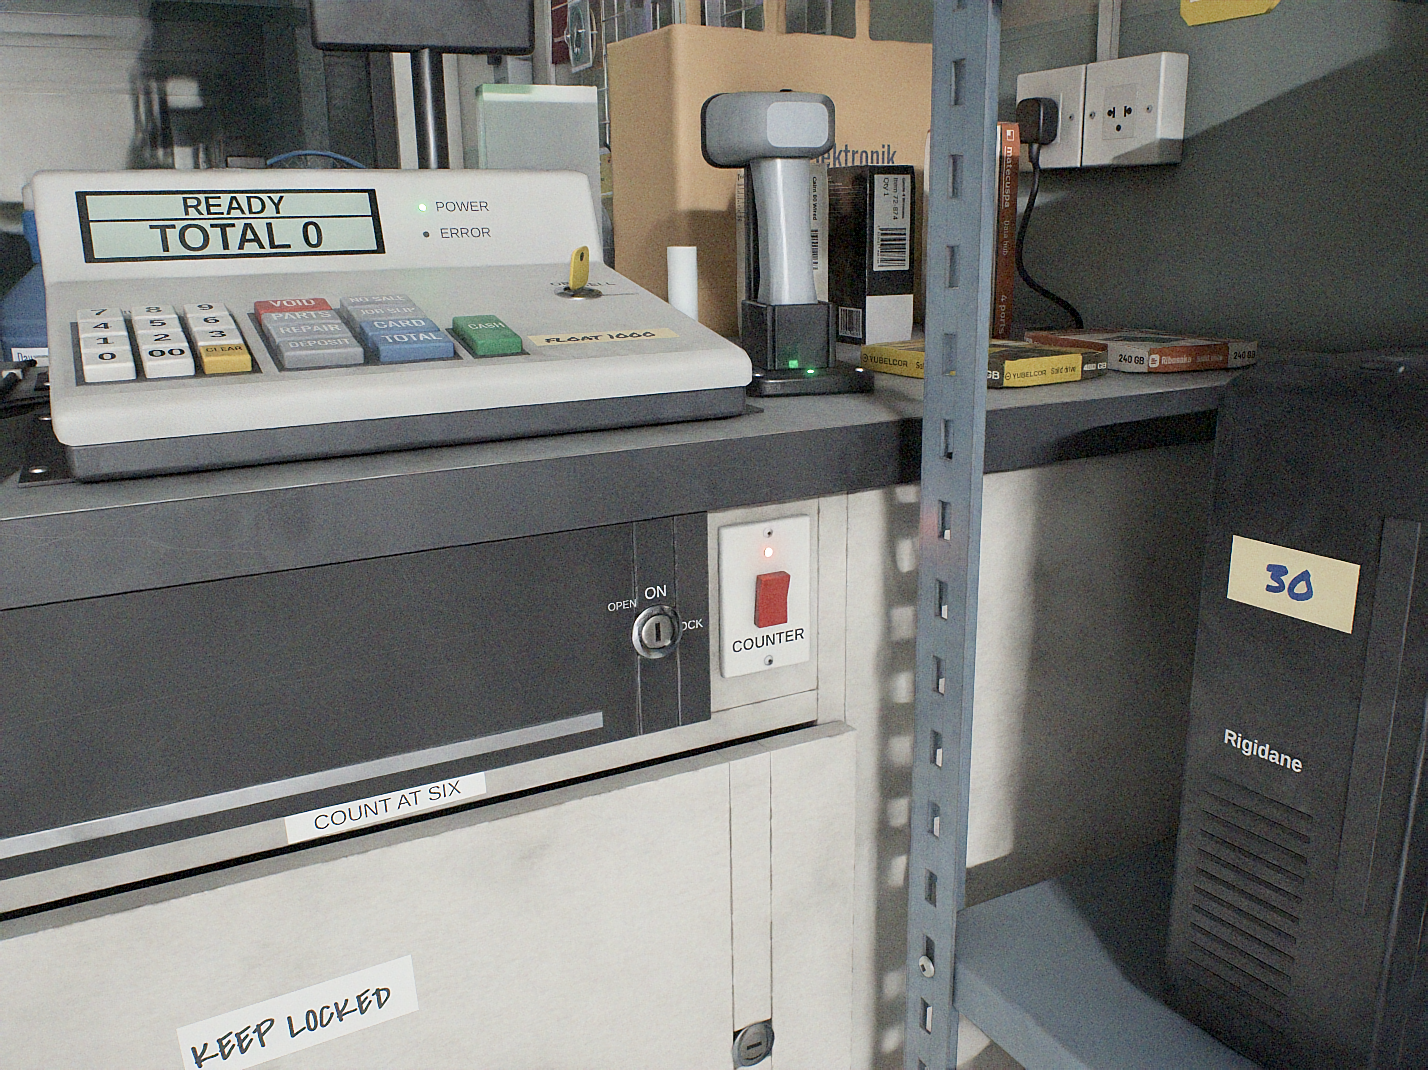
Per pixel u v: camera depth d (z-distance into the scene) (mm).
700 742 610
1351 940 448
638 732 575
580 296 648
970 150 496
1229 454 463
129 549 437
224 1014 502
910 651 663
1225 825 490
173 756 473
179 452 475
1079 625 723
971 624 591
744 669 605
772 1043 654
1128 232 1010
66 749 454
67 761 455
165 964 486
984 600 681
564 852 565
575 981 584
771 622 600
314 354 508
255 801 492
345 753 507
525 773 566
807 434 568
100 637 451
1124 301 1025
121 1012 481
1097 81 978
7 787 447
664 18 1707
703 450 543
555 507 515
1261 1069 507
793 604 611
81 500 443
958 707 556
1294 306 880
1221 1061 513
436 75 915
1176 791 805
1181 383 705
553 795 566
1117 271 1027
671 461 536
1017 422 629
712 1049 636
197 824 484
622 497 529
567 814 561
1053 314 1102
